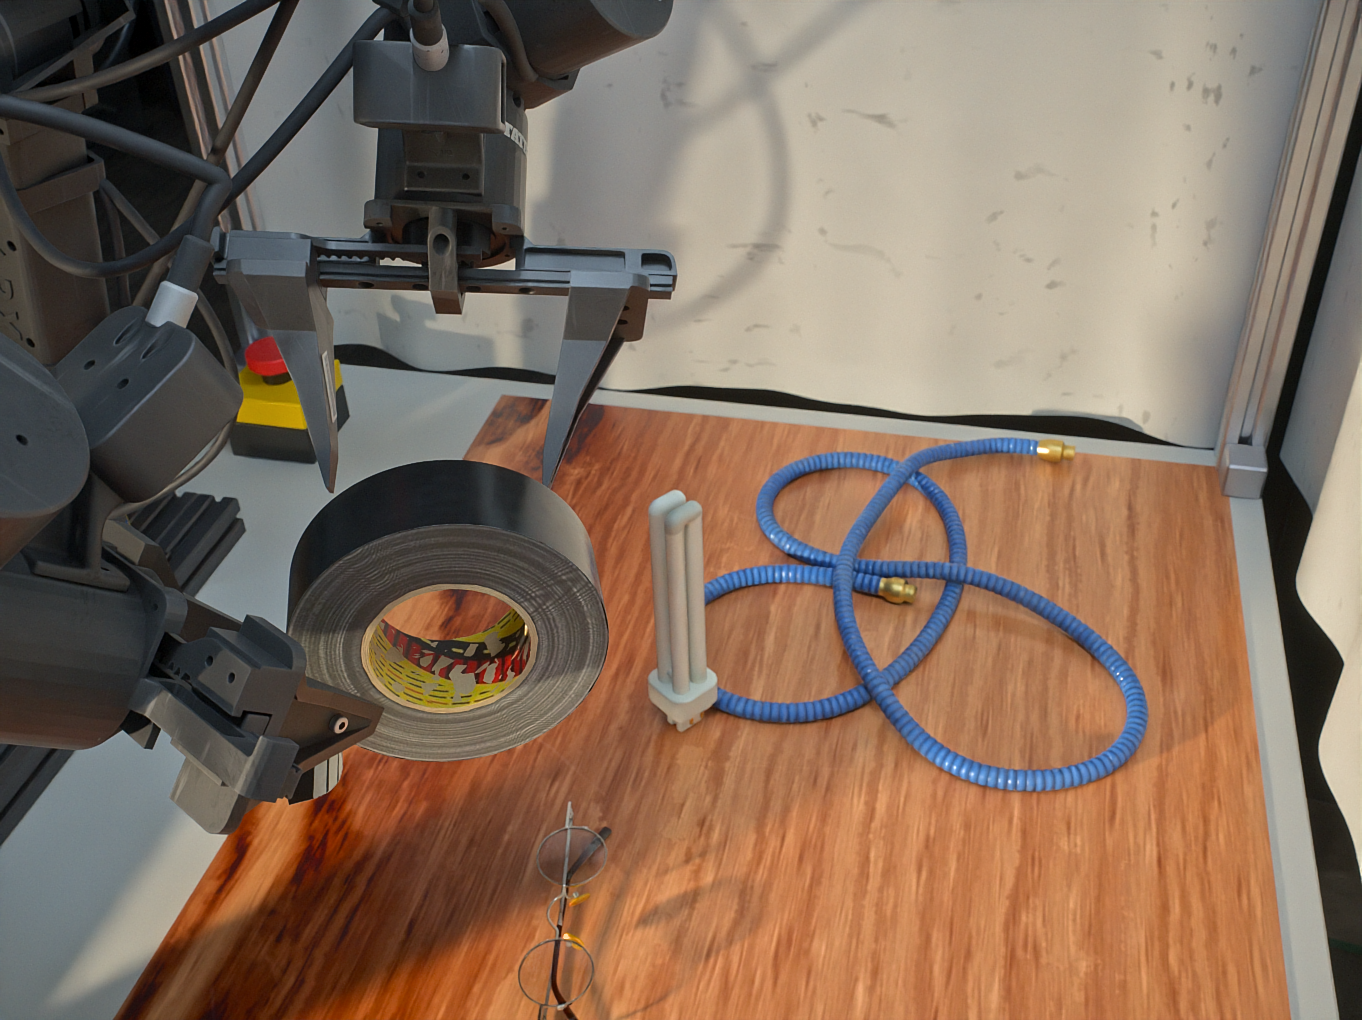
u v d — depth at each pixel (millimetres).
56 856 784
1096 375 1076
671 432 1098
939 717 846
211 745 397
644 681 878
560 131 1036
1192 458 1051
